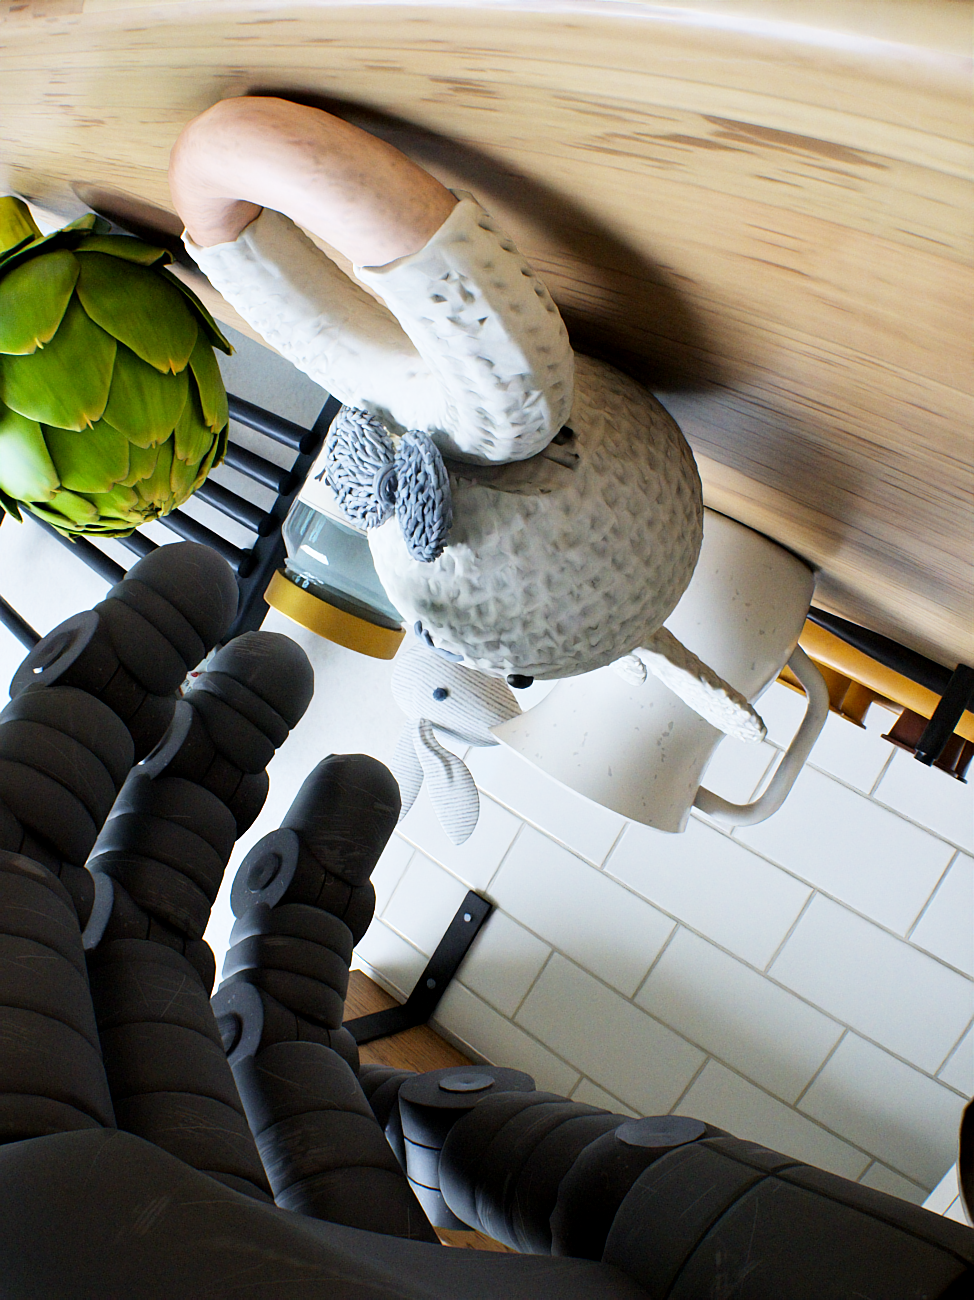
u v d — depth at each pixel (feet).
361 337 0.482
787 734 2.175
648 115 0.238
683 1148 0.316
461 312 0.339
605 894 2.326
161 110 0.425
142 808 0.439
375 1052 2.231
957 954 1.894
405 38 0.252
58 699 0.376
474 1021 2.437
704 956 2.178
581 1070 2.271
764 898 2.134
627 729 0.925
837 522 0.656
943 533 0.517
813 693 0.997
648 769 0.925
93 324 0.794
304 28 0.270
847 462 0.489
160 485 0.882
